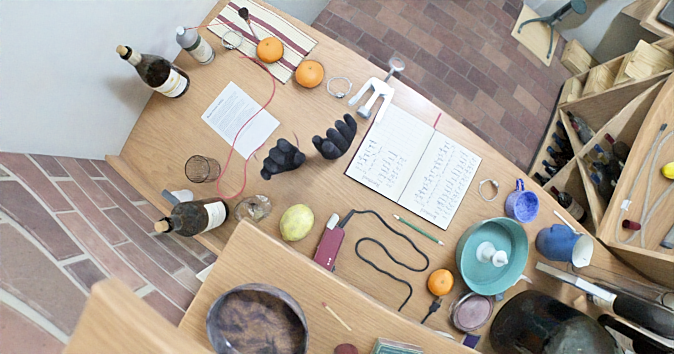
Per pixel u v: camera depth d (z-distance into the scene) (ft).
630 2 4.156
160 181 2.799
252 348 1.250
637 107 3.267
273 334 1.253
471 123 5.788
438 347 1.262
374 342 1.264
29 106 1.483
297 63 2.817
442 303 2.755
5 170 1.355
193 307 1.270
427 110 2.815
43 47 1.380
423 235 2.778
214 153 2.806
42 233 1.163
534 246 2.769
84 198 1.755
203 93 2.825
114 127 2.530
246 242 1.281
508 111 5.795
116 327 0.364
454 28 5.842
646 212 2.773
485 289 2.571
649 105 3.195
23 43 1.288
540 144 5.676
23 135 1.538
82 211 1.619
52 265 1.057
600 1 4.412
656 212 2.772
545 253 2.525
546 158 5.364
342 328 1.267
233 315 1.256
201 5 2.676
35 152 1.681
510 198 2.693
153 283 1.593
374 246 2.776
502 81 5.807
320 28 5.843
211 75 2.830
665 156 2.796
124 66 2.212
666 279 2.537
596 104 4.316
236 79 2.828
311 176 2.798
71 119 1.899
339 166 2.800
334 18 5.851
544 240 2.558
